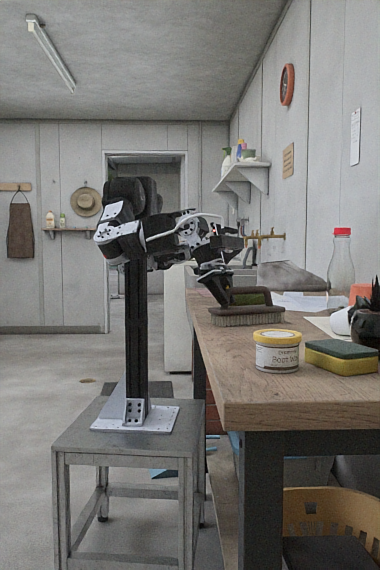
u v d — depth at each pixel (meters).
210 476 1.761
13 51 3.416
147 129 5.342
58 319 5.484
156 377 3.724
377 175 1.548
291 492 1.238
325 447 0.606
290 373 0.675
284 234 2.786
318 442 0.605
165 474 2.134
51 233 5.309
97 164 5.352
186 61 3.604
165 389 3.393
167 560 1.370
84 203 5.281
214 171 5.414
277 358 0.670
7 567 1.546
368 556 1.081
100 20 2.939
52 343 4.979
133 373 1.509
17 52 3.433
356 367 0.663
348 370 0.658
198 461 1.741
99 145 5.335
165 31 3.092
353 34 1.746
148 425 1.477
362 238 1.671
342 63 1.858
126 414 1.503
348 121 1.798
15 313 5.458
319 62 2.143
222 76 3.929
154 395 3.260
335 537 1.144
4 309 5.449
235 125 4.892
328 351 0.683
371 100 1.592
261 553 0.604
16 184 5.314
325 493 1.242
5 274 5.415
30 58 3.545
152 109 4.903
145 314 1.515
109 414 1.530
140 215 1.421
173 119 5.301
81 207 5.298
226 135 5.384
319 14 2.141
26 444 2.488
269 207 3.233
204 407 1.744
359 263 1.698
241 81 4.051
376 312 0.750
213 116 5.175
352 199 1.761
